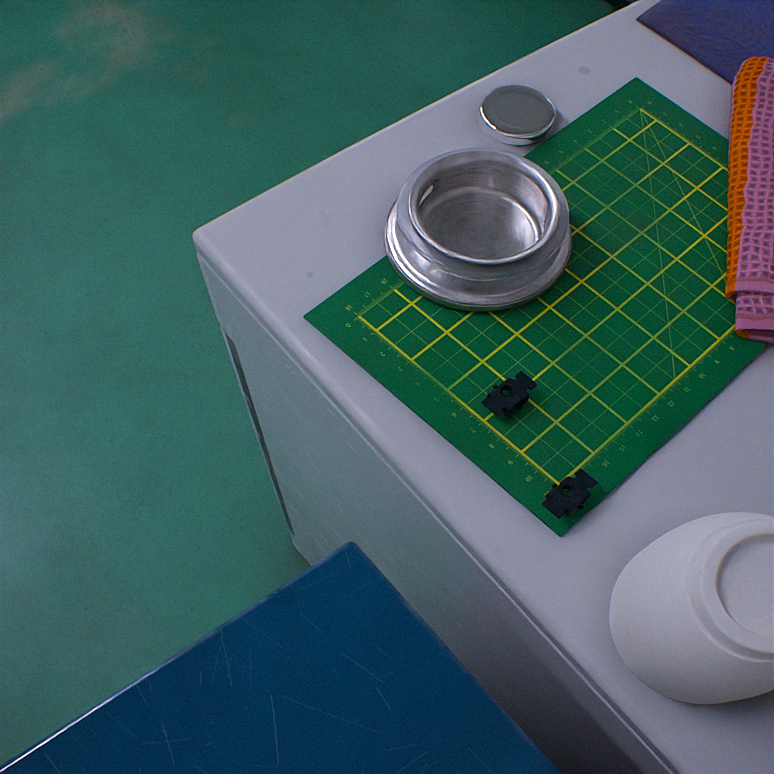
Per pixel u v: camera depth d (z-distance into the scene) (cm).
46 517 134.2
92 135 161.1
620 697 45.7
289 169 159.2
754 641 37.6
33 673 125.3
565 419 51.1
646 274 54.9
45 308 147.5
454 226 55.0
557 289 54.3
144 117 162.9
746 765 44.4
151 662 126.7
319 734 38.1
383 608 40.2
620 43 62.5
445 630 73.4
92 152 159.7
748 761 44.5
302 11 174.0
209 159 159.6
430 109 59.5
